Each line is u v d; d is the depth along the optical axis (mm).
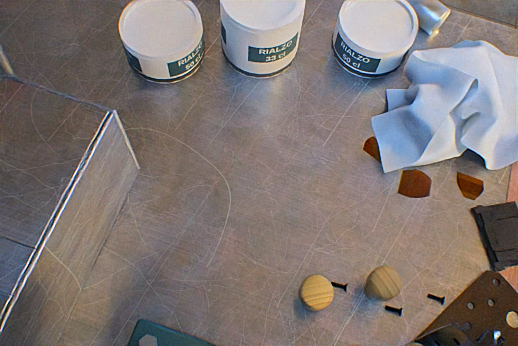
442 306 439
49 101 379
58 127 371
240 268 444
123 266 441
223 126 502
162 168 480
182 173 479
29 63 522
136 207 463
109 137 384
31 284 334
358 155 495
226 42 503
